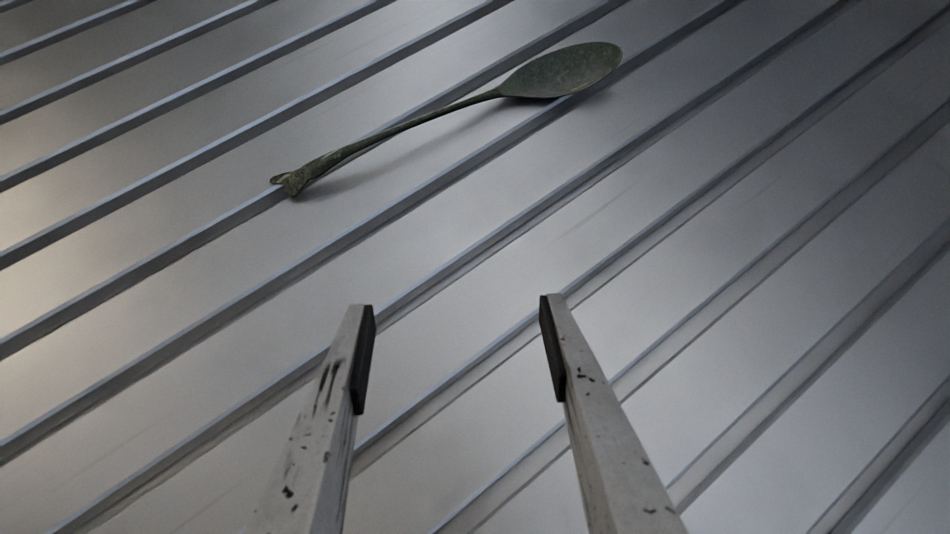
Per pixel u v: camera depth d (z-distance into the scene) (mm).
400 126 290
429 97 320
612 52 315
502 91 314
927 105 322
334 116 312
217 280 265
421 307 260
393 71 329
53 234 280
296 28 344
